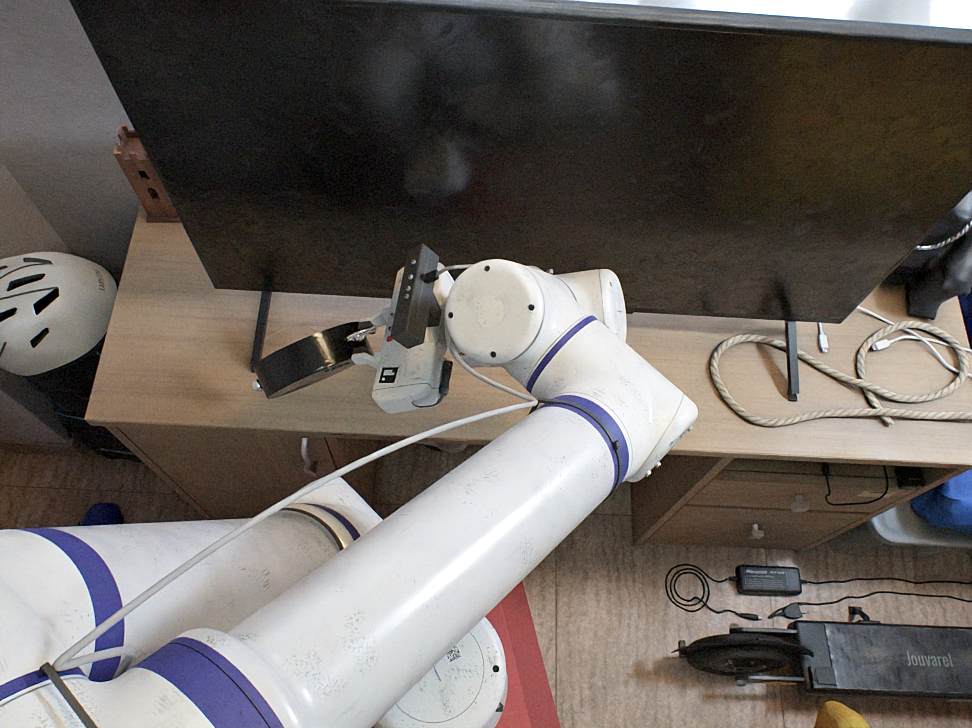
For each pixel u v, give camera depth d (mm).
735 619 1857
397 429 1226
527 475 609
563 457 638
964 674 1702
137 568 531
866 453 1251
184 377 1242
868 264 1114
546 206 1017
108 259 1848
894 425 1274
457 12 748
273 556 714
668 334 1320
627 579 1882
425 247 942
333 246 1118
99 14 763
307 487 521
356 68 815
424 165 952
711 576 1896
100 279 1446
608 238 1077
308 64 813
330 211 1043
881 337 1339
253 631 459
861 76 802
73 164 1535
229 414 1221
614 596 1864
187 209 1049
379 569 506
